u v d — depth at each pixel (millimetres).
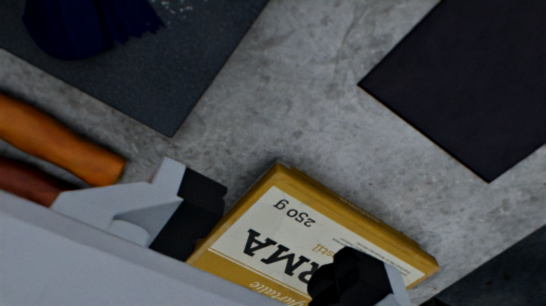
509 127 426
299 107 415
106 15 335
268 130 430
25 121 399
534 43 374
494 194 480
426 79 395
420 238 524
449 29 367
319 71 392
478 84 398
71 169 431
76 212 68
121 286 52
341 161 453
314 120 423
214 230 473
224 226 461
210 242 476
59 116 422
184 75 373
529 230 514
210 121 424
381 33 370
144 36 352
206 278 62
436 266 499
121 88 381
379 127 428
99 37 334
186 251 99
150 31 348
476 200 486
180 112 395
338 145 441
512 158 449
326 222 456
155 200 83
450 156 449
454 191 478
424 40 373
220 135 434
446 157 450
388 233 478
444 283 576
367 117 421
